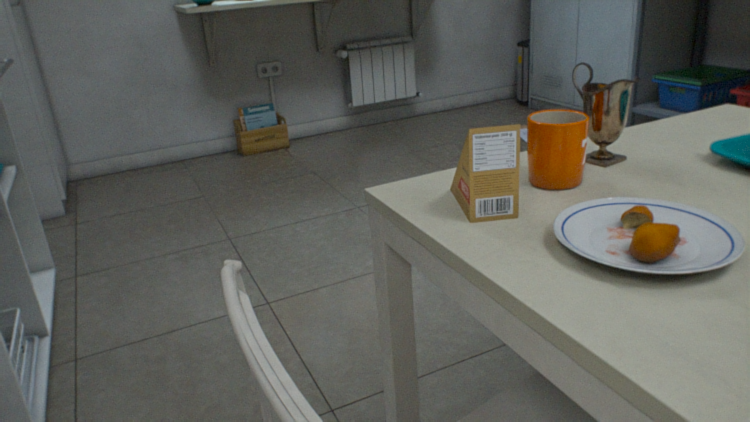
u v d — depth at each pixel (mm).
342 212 2713
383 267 891
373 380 1610
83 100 3329
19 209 2051
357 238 2446
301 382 1623
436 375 1611
